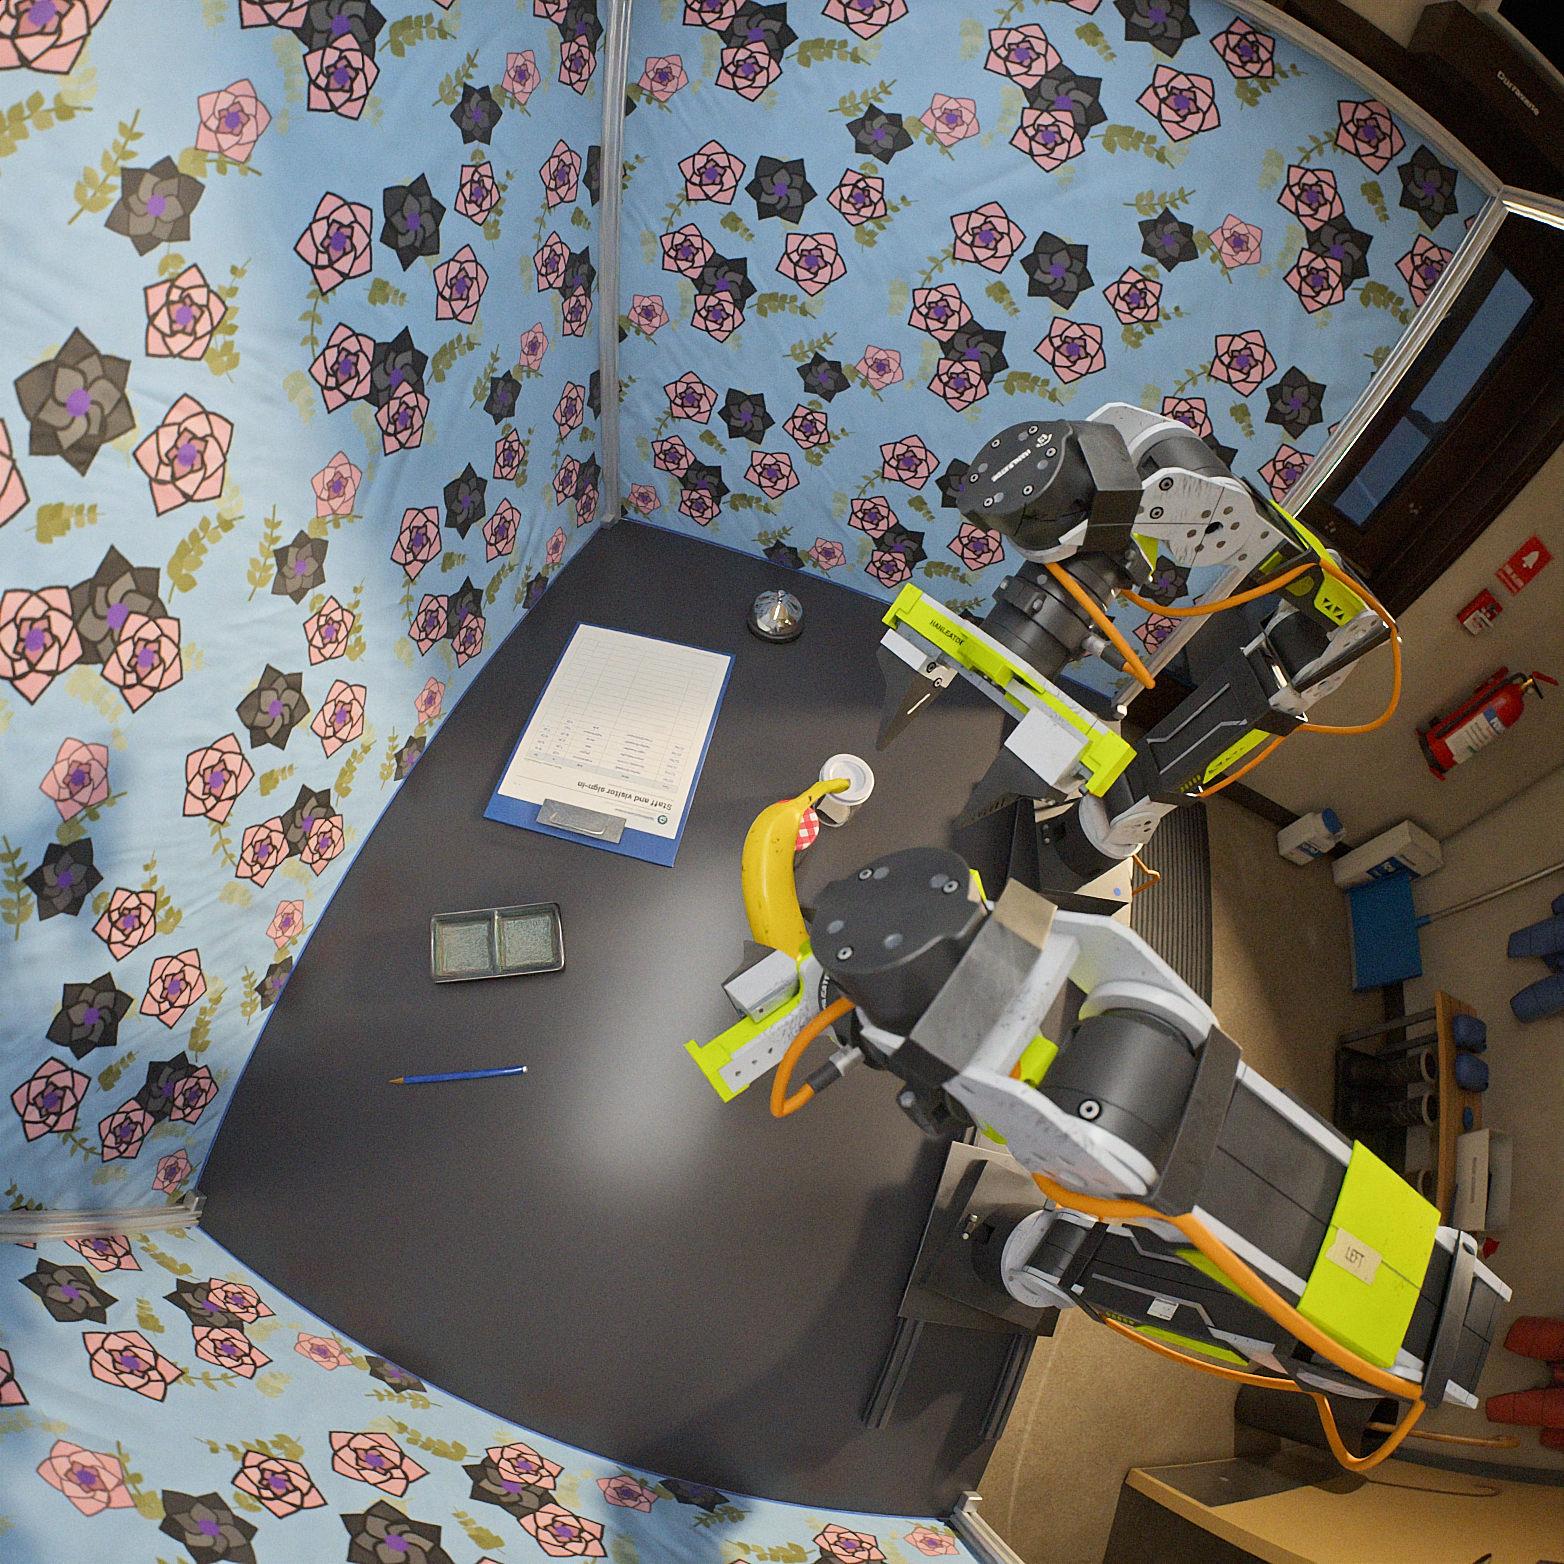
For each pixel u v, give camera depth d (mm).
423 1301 421
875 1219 521
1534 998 858
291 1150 461
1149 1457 870
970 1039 168
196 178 137
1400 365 307
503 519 657
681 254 539
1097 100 265
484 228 373
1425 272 220
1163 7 154
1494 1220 726
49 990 244
